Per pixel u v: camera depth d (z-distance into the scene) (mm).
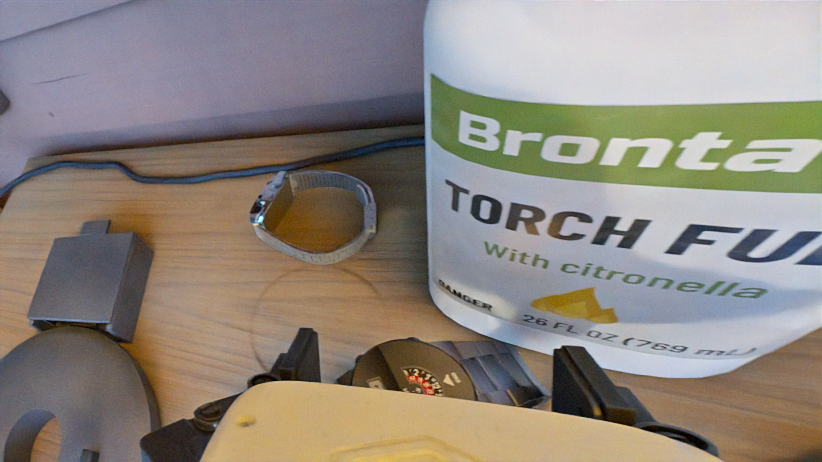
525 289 154
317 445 103
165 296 300
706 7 72
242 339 260
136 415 243
